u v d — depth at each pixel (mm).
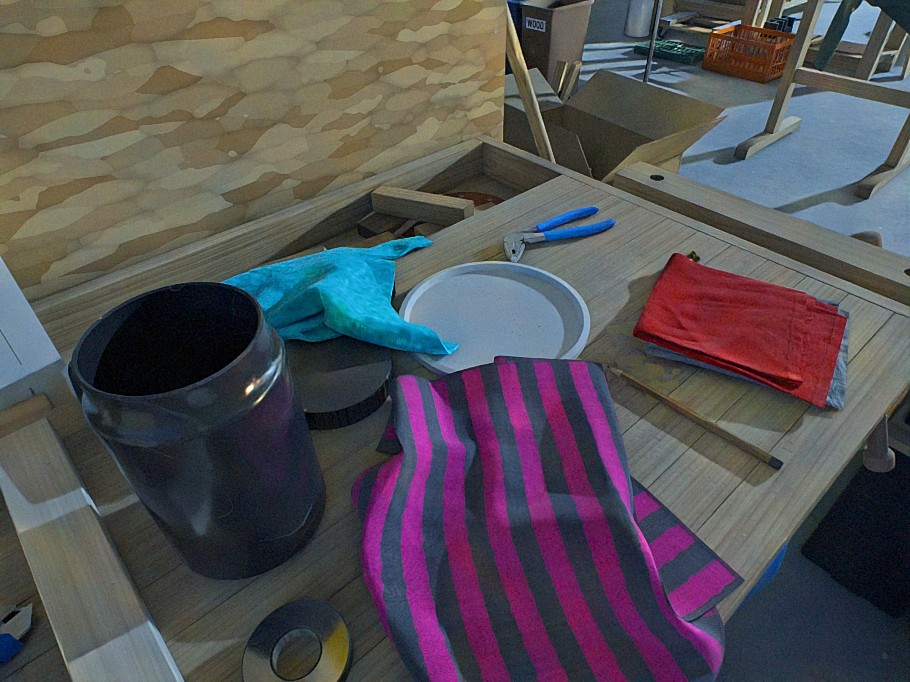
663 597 328
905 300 622
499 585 374
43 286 631
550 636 350
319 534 408
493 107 947
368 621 362
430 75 833
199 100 644
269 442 326
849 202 2586
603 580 354
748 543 396
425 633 346
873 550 1175
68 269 640
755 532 402
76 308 639
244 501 334
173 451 291
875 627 1209
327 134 770
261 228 743
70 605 355
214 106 658
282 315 527
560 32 3281
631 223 725
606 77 2077
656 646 341
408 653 334
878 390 501
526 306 595
